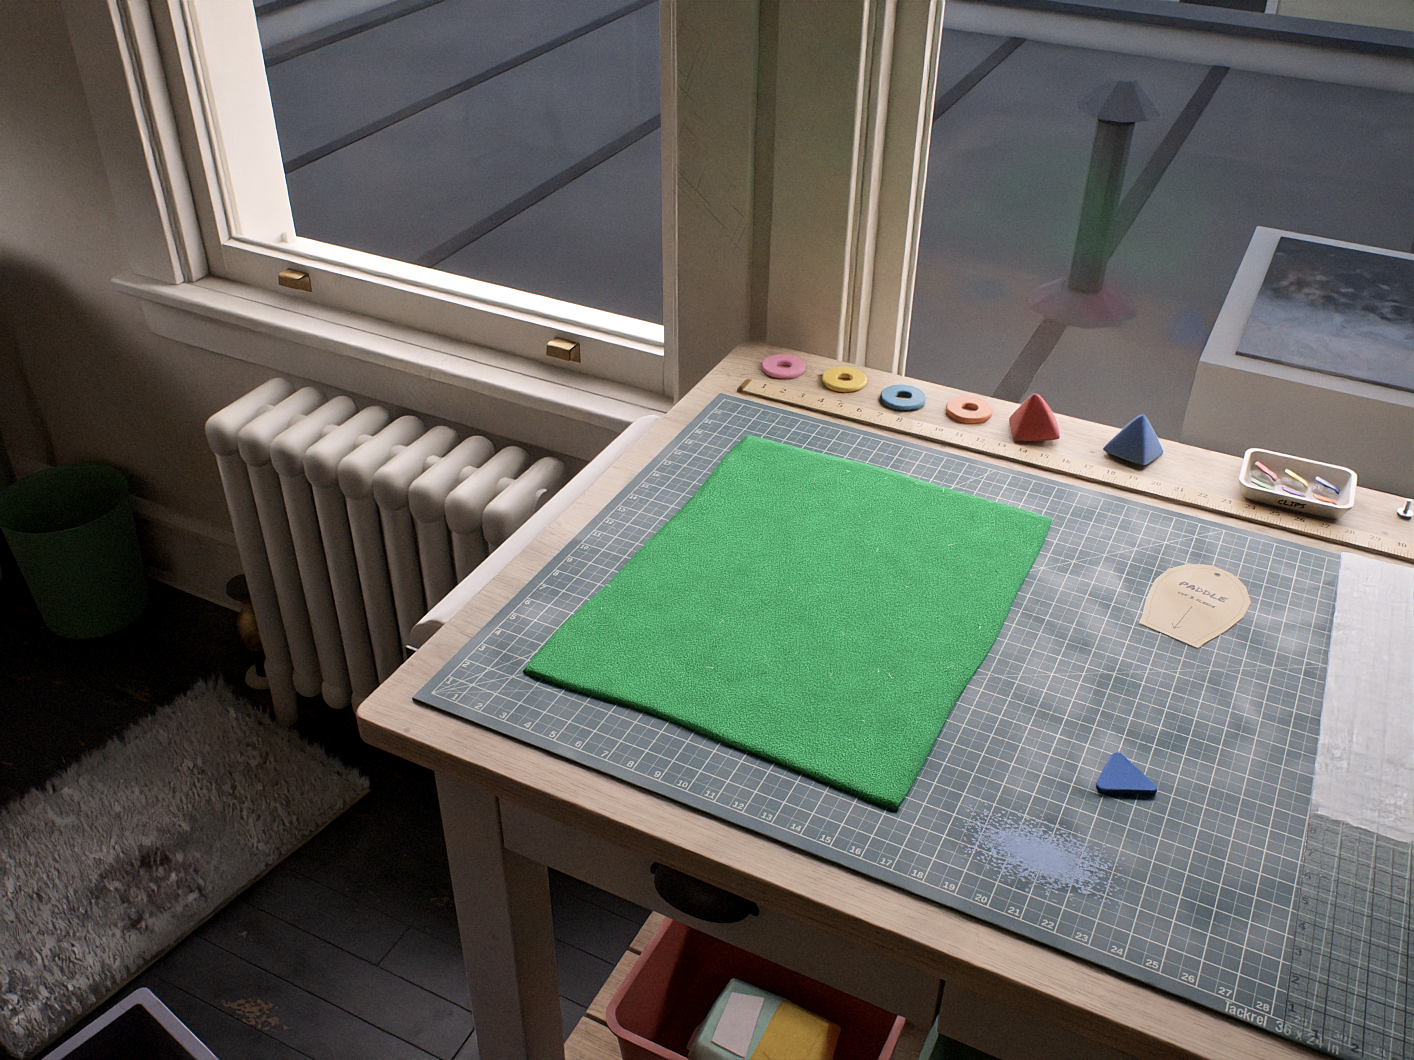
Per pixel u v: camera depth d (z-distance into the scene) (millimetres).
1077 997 931
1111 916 984
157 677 2516
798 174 1613
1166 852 1034
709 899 1106
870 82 1536
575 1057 1660
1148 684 1192
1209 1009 923
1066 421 1570
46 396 2638
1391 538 1377
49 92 2169
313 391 2130
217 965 1998
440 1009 1941
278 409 2078
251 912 2078
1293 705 1172
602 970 1999
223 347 2282
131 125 2096
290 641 2276
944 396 1615
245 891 2111
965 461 1491
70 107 2165
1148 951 959
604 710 1156
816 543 1356
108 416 2577
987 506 1414
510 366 2035
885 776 1093
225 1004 1944
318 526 2115
